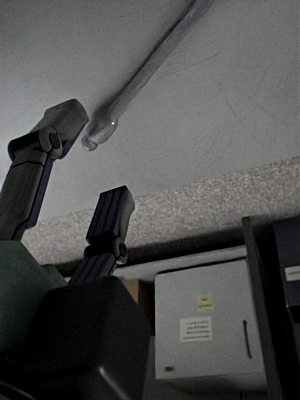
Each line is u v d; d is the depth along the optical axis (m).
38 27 0.207
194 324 1.761
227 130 0.270
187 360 1.691
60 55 0.221
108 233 0.170
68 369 0.077
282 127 0.267
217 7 0.198
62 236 1.987
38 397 0.084
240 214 1.801
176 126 0.267
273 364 1.445
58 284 0.111
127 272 2.014
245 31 0.208
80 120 0.165
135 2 0.196
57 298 0.095
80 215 1.819
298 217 1.804
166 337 1.783
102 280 0.093
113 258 0.161
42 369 0.079
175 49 0.218
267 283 2.120
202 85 0.238
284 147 0.284
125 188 0.195
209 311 1.764
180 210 1.777
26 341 0.088
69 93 0.244
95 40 0.213
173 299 1.867
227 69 0.228
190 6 0.197
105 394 0.080
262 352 1.483
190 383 1.770
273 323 2.246
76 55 0.221
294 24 0.205
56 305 0.093
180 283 1.896
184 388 1.885
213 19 0.203
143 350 0.095
